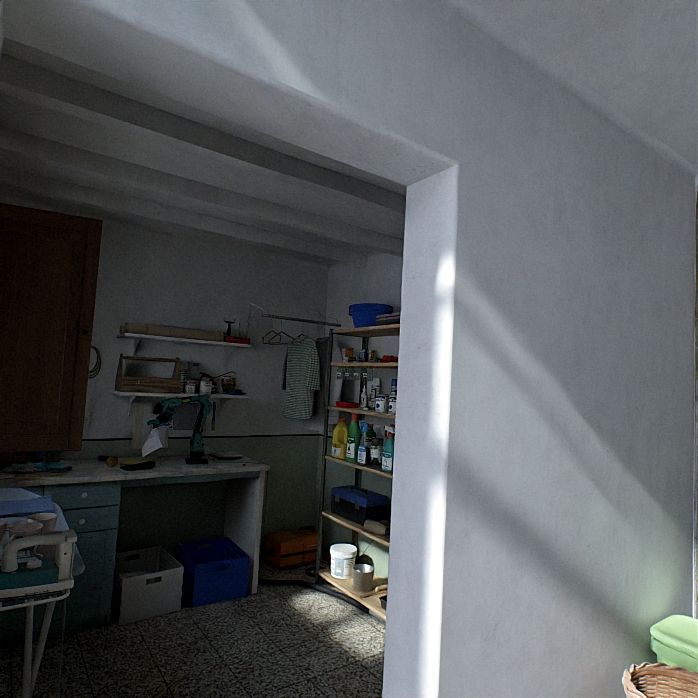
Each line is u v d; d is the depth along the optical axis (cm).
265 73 98.0
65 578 134.3
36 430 159.0
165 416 319.8
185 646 268.2
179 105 191.5
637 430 186.2
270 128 116.7
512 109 145.5
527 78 150.4
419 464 132.1
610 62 153.0
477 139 135.6
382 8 116.6
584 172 168.6
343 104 109.1
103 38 88.2
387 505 340.4
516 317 143.8
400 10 120.0
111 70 97.4
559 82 160.4
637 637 181.6
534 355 148.5
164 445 355.0
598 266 172.2
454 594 125.6
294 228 311.6
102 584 281.6
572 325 161.3
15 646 259.3
